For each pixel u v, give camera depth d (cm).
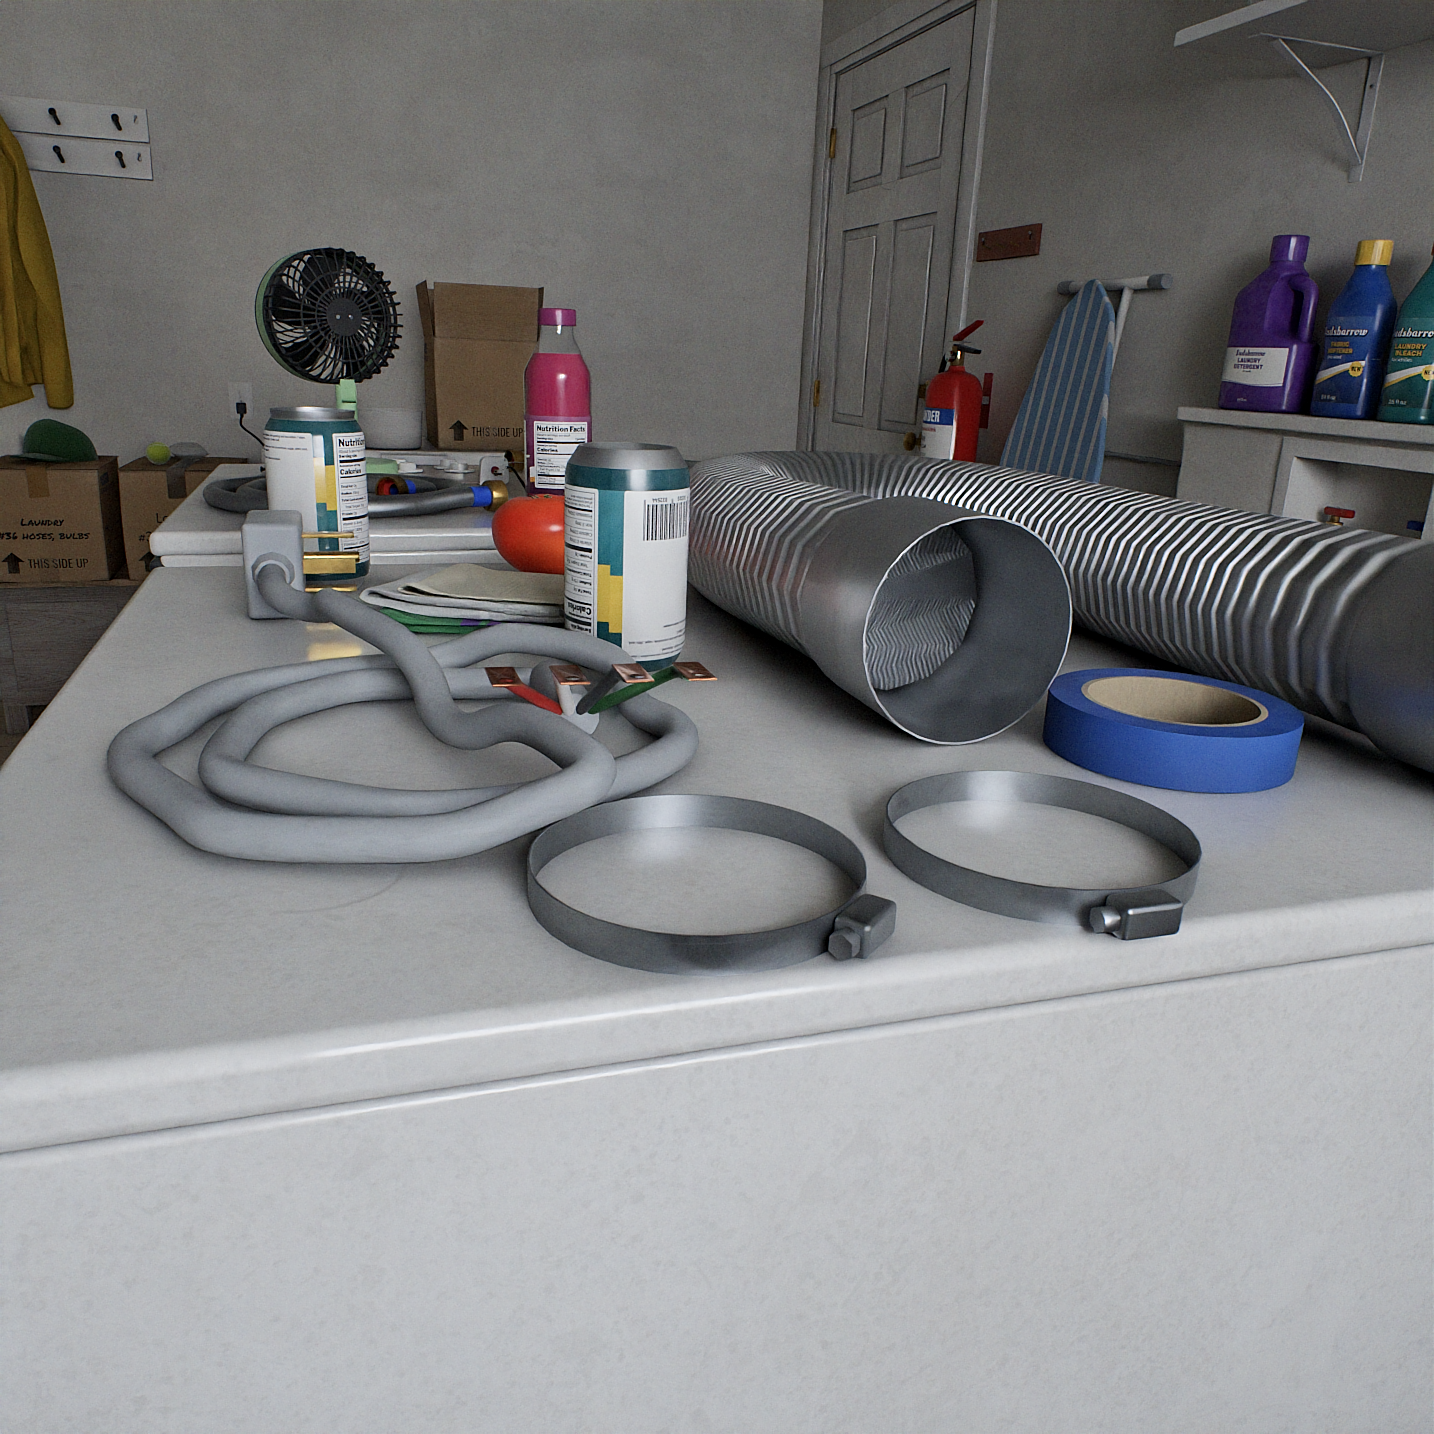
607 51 370.3
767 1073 33.8
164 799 40.7
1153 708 58.1
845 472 94.0
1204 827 45.7
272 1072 29.1
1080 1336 41.6
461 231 372.8
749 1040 33.4
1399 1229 45.6
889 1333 38.6
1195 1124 40.1
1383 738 52.1
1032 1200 38.8
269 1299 31.0
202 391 363.7
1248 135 211.9
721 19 377.8
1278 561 58.1
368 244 365.7
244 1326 31.0
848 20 368.1
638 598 60.0
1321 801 49.1
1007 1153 37.8
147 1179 28.9
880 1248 37.3
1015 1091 37.0
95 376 353.6
